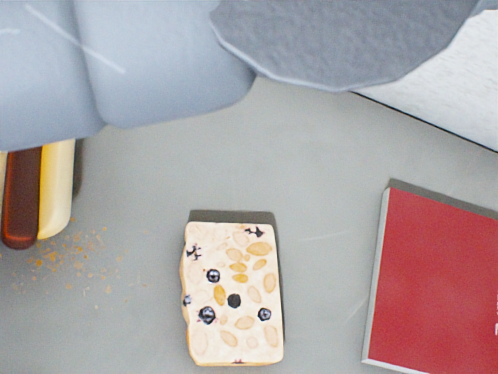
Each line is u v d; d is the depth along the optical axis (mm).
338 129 690
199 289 595
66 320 576
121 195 617
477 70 647
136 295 596
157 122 52
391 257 651
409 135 708
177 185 633
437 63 653
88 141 624
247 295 603
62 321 575
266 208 647
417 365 627
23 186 552
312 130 682
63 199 557
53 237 592
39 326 569
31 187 555
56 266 586
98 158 622
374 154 692
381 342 625
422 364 628
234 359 585
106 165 622
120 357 578
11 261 578
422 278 652
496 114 689
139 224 614
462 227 678
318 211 659
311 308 631
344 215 665
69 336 572
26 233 536
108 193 615
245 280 607
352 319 637
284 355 612
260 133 668
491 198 711
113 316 586
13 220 538
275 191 655
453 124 716
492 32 606
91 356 572
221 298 597
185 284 594
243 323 596
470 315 654
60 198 555
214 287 598
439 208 678
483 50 626
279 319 604
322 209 661
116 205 614
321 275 642
